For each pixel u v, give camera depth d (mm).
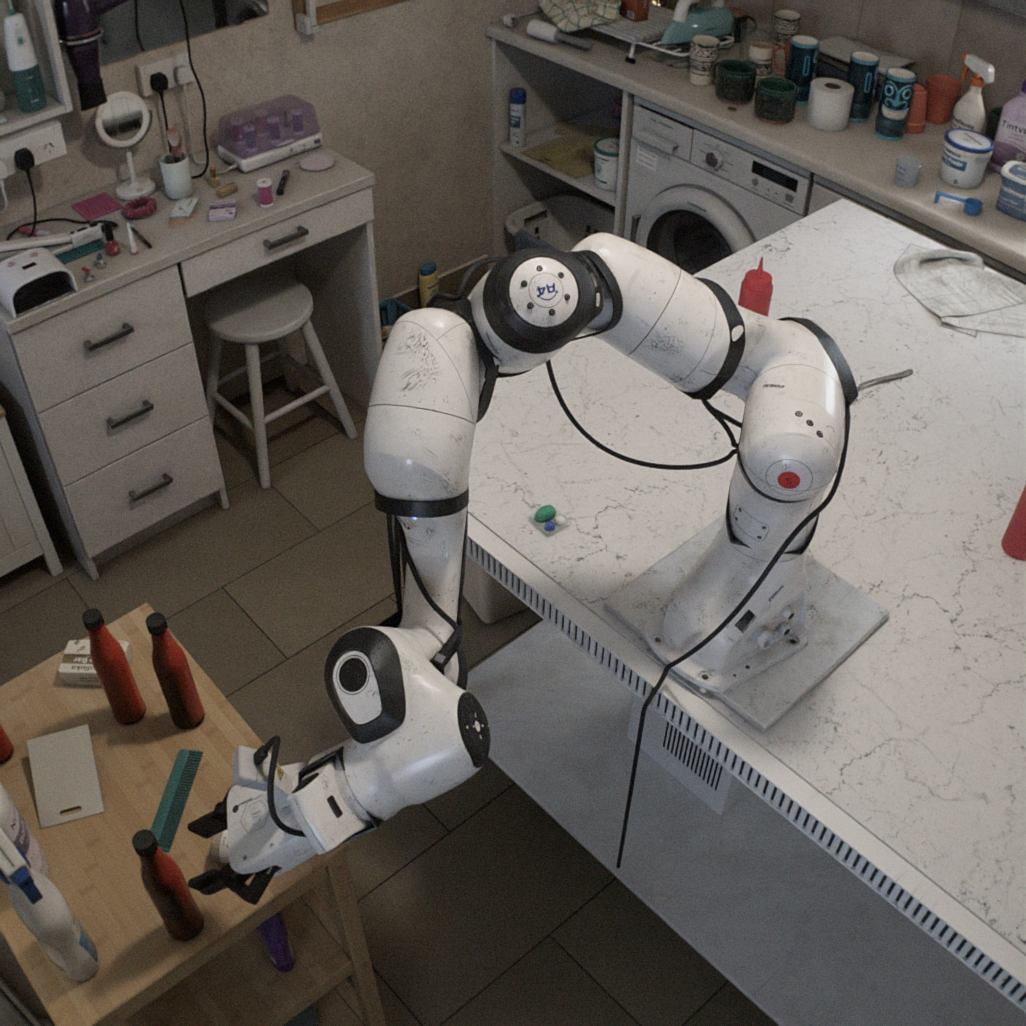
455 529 1120
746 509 1249
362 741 1021
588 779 2041
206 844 1303
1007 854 1170
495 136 3369
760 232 2759
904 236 2180
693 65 2752
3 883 1250
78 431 2406
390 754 1009
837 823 1207
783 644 1363
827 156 2489
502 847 2188
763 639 1310
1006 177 2263
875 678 1354
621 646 1394
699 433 1699
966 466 1654
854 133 2595
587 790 2023
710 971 1996
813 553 1513
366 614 2635
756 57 2708
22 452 2686
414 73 3040
